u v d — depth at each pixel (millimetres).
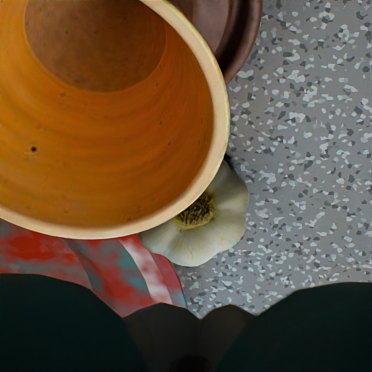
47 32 289
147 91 283
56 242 399
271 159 362
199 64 225
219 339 65
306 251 393
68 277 413
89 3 306
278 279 406
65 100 288
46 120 282
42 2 281
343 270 398
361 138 350
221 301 420
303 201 374
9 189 267
